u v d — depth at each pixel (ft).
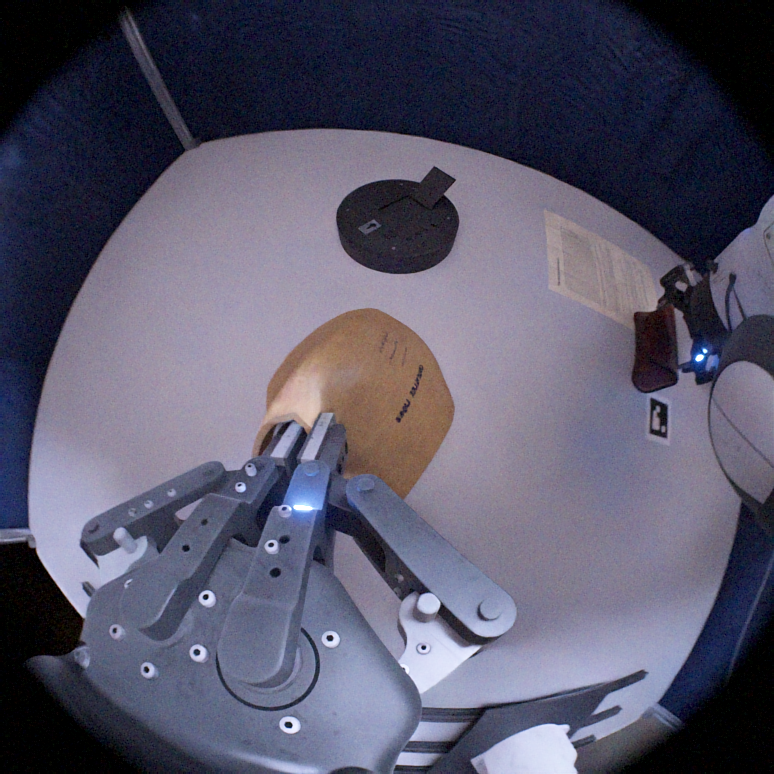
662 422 0.963
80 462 0.925
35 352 0.926
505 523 0.893
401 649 0.762
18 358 0.763
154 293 1.167
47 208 0.628
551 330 1.082
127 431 0.979
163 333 1.101
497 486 0.929
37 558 2.316
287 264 1.171
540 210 1.283
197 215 1.312
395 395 0.659
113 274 1.240
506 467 0.946
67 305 1.159
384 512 0.218
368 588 0.840
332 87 1.157
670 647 0.530
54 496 0.850
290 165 1.396
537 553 0.854
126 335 1.109
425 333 1.076
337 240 1.201
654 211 1.139
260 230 1.238
